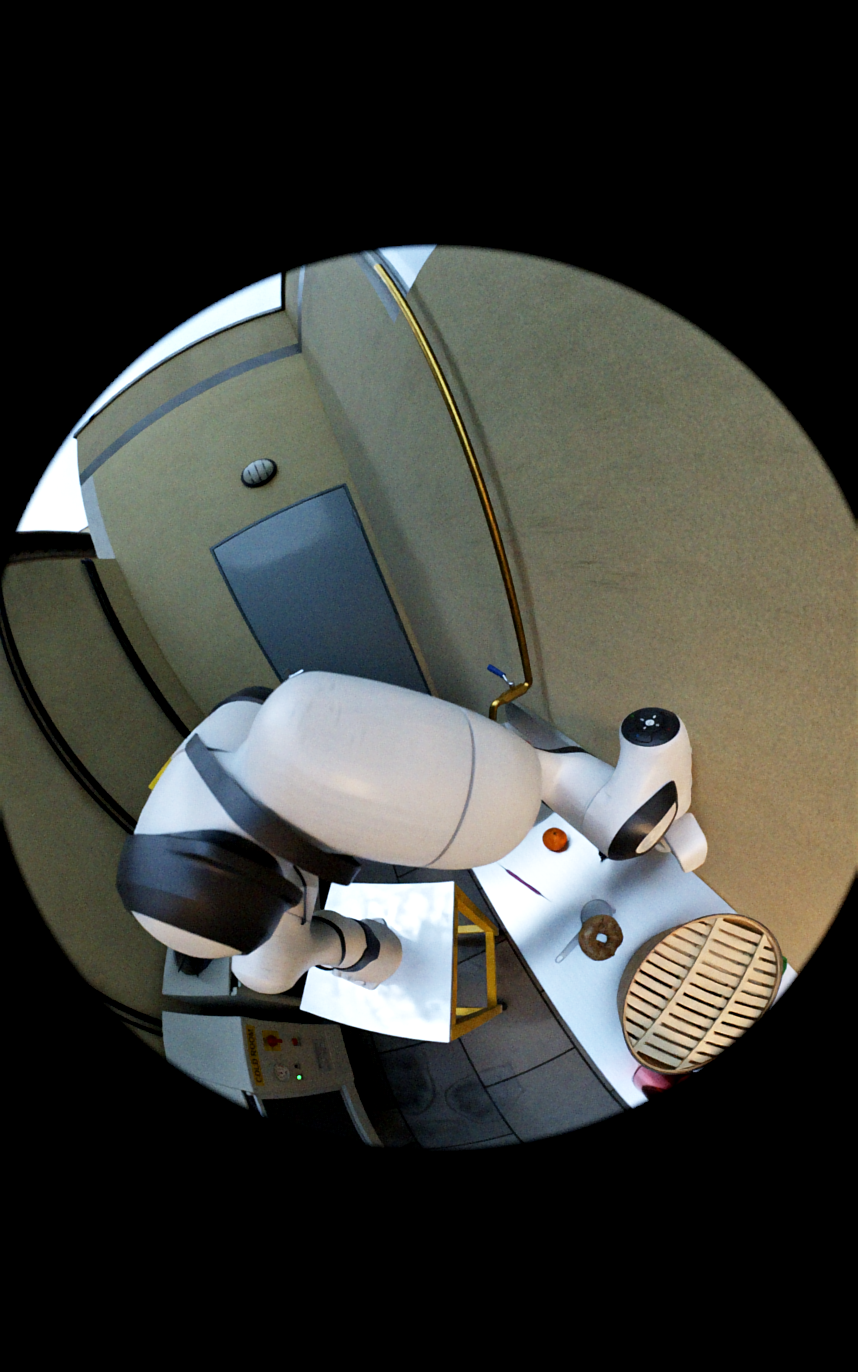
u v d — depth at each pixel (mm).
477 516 577
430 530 851
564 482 322
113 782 681
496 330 188
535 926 431
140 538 982
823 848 99
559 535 399
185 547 1164
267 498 1263
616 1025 206
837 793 91
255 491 1212
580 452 264
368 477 1121
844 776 83
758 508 116
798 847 143
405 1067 508
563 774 317
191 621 1363
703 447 129
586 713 576
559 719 702
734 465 112
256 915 91
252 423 984
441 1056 544
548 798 326
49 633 438
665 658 323
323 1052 396
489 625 831
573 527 362
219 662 1545
